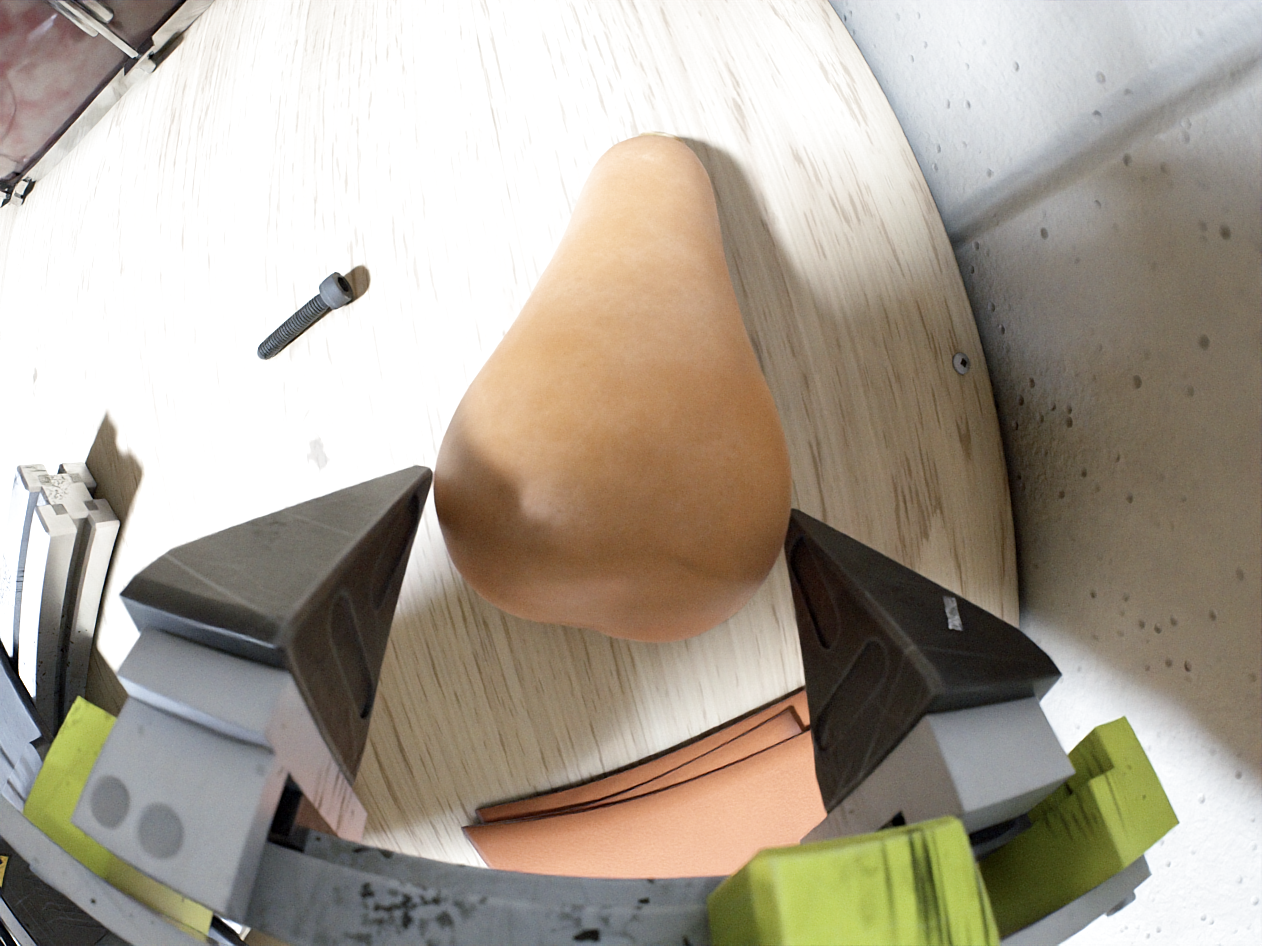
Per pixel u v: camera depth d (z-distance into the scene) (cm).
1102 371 9.1
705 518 7.4
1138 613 8.7
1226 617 5.5
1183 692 6.7
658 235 9.2
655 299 8.4
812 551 9.1
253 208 13.3
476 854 14.3
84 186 13.0
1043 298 10.6
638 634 8.5
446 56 13.1
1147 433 8.0
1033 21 6.2
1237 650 5.1
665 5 13.0
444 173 13.4
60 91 8.9
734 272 13.5
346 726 6.0
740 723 13.7
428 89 13.2
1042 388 11.7
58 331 13.4
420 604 13.9
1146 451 8.1
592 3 13.0
